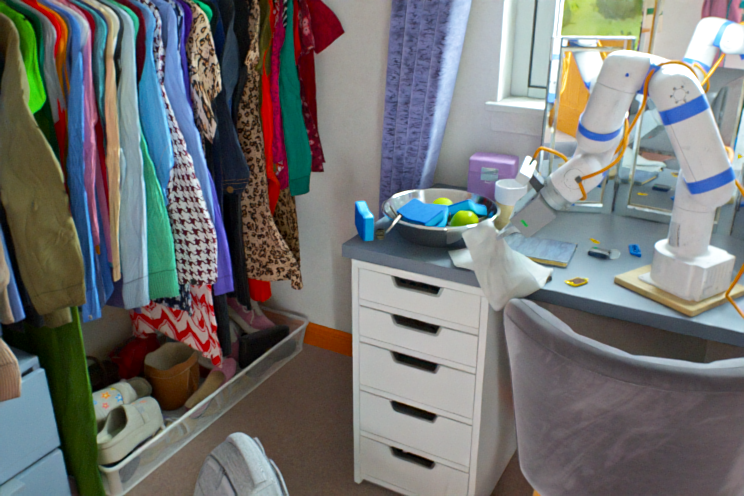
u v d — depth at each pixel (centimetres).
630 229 183.3
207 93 175.9
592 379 127.5
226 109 182.9
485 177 199.4
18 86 131.0
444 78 194.4
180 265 181.0
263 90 198.9
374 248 171.5
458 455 178.7
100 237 163.5
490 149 210.2
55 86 144.9
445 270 161.8
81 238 151.9
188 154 171.8
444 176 220.8
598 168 143.3
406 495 195.6
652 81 129.9
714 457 129.4
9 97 131.1
